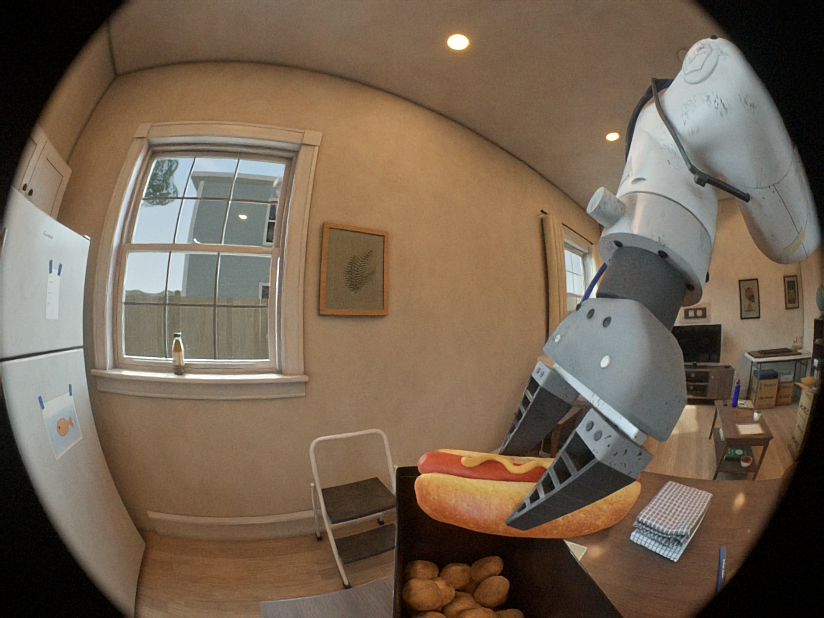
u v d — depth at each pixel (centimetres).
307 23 82.9
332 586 74.1
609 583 15.0
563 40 84.4
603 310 10.9
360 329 143.9
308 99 127.1
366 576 84.9
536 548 18.2
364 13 82.9
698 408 184.7
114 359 71.3
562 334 14.6
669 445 146.1
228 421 101.8
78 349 42.7
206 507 84.5
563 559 13.2
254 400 110.7
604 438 7.1
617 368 7.8
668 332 7.9
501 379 205.9
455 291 181.9
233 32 68.5
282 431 116.6
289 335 122.0
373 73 138.4
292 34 88.8
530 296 233.6
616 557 20.0
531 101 155.4
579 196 308.3
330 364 133.7
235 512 93.7
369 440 142.4
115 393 65.4
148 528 54.5
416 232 166.8
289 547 97.2
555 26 75.0
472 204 197.2
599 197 10.5
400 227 160.6
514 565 21.2
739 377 143.0
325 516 89.2
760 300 112.8
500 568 22.1
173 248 95.7
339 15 81.7
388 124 158.9
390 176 158.2
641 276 9.1
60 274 29.0
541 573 15.2
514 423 16.3
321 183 133.8
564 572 12.1
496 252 208.9
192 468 85.8
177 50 56.3
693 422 160.8
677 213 7.2
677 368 6.7
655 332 7.4
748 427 50.0
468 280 189.3
